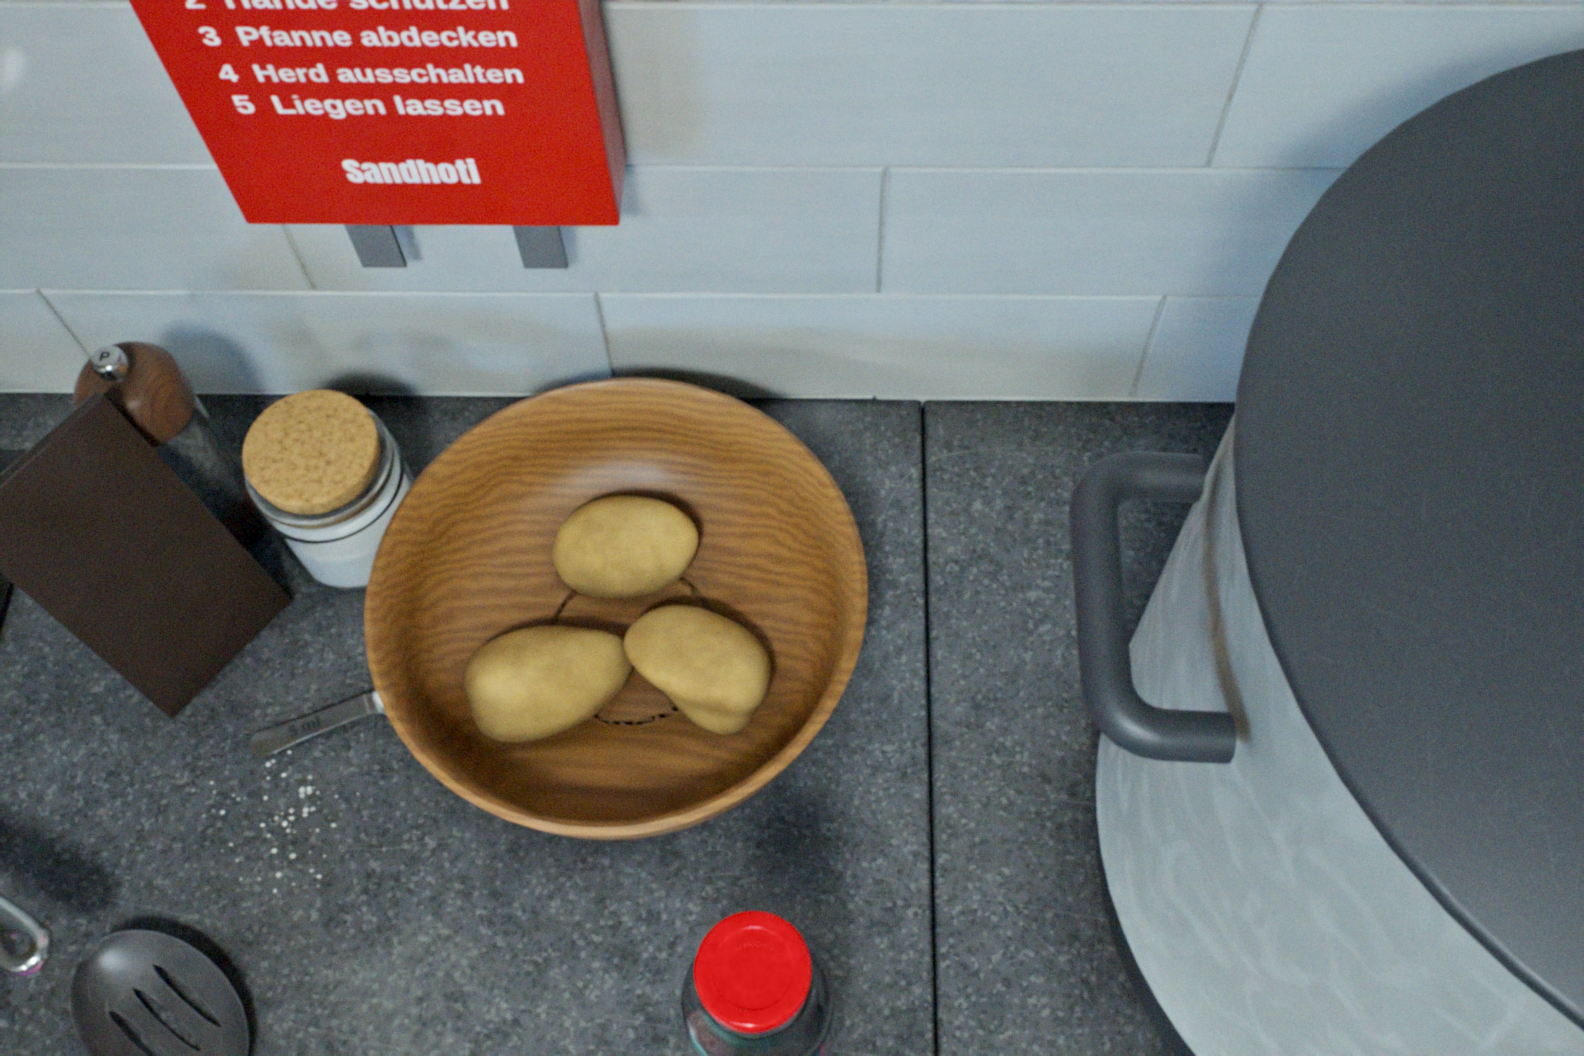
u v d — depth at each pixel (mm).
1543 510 402
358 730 812
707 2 634
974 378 881
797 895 767
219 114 629
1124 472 495
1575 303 430
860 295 813
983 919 760
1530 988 367
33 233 777
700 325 838
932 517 866
